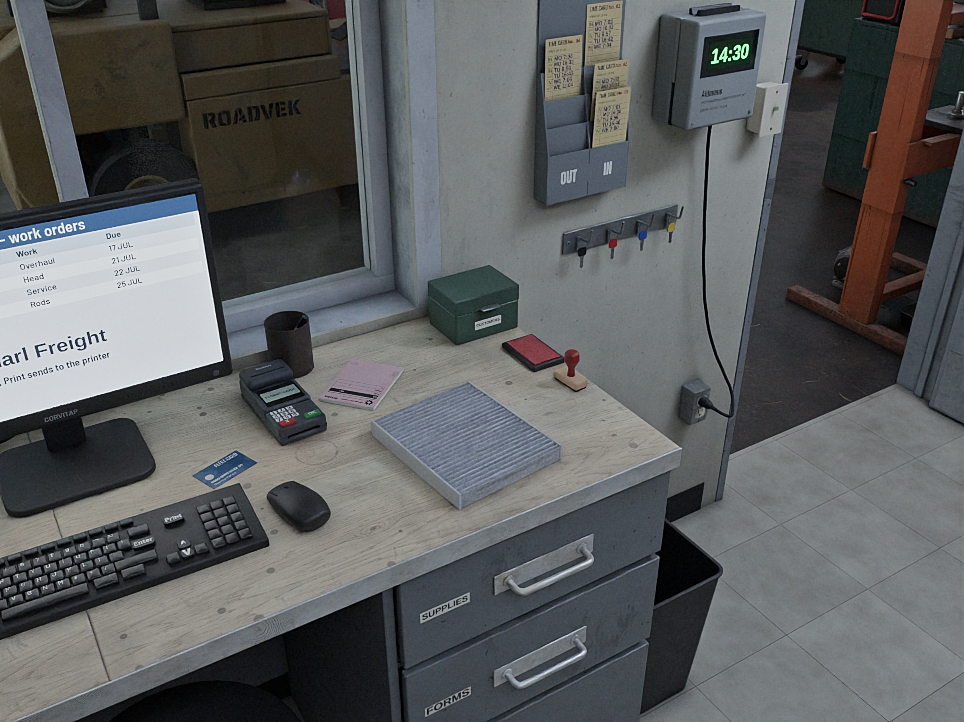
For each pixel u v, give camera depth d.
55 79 1.447
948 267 3.052
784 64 2.130
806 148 5.671
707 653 2.286
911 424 3.129
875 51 4.578
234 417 1.585
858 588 2.473
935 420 3.148
